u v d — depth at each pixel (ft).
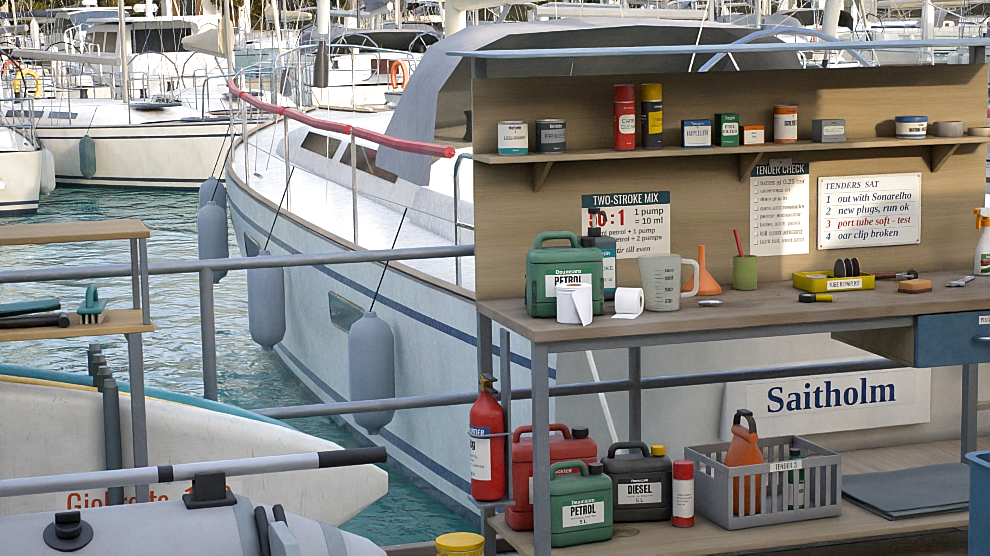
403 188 34.572
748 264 18.500
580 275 17.051
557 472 18.015
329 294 31.641
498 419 17.206
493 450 17.220
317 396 34.550
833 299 17.879
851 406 24.153
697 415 23.625
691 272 18.873
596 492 17.517
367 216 34.304
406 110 34.631
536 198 18.263
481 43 32.694
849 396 24.122
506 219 18.201
